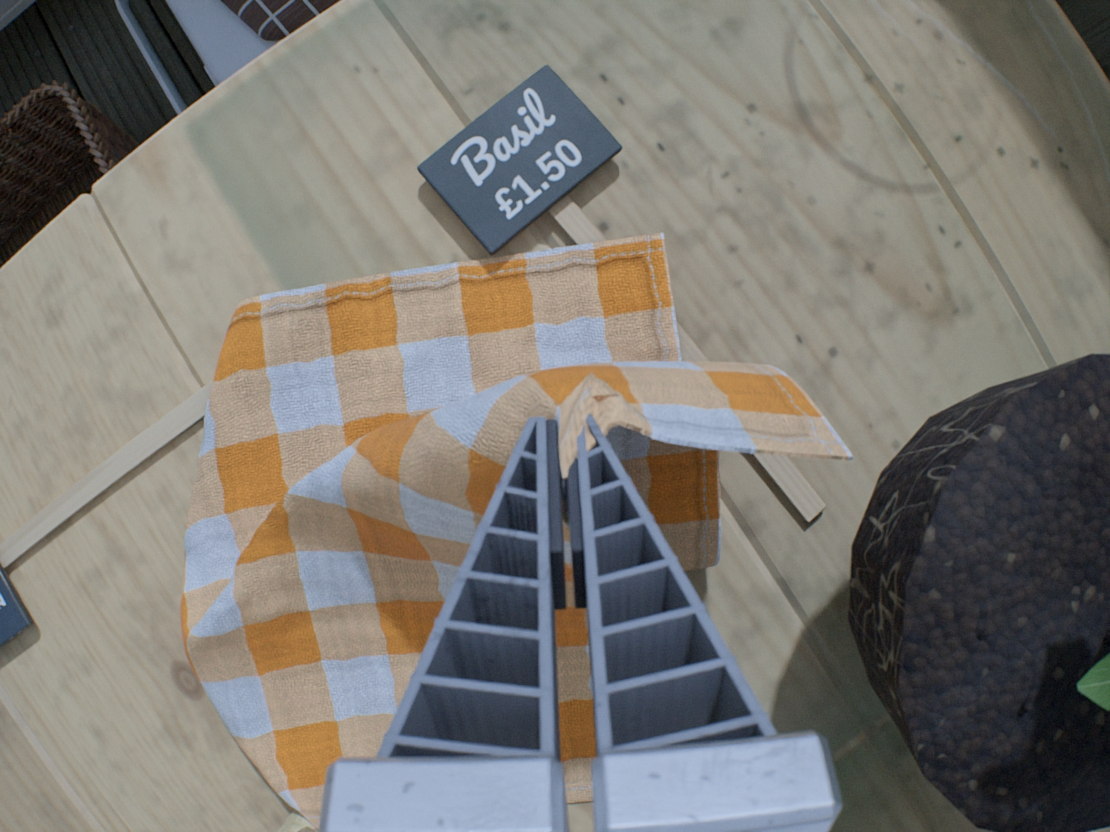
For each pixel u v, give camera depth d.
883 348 0.257
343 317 0.250
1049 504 0.155
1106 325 0.259
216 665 0.235
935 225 0.256
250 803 0.254
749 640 0.257
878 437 0.257
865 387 0.257
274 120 0.251
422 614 0.246
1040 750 0.157
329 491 0.216
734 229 0.255
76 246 0.250
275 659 0.241
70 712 0.252
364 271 0.252
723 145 0.254
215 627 0.227
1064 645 0.154
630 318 0.250
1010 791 0.157
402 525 0.210
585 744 0.255
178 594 0.253
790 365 0.256
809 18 0.254
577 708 0.254
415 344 0.251
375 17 0.251
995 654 0.154
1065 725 0.157
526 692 0.102
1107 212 0.258
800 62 0.254
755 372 0.188
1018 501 0.155
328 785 0.089
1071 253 0.258
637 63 0.253
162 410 0.252
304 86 0.251
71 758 0.253
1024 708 0.155
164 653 0.253
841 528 0.257
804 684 0.258
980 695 0.156
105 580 0.252
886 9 0.255
